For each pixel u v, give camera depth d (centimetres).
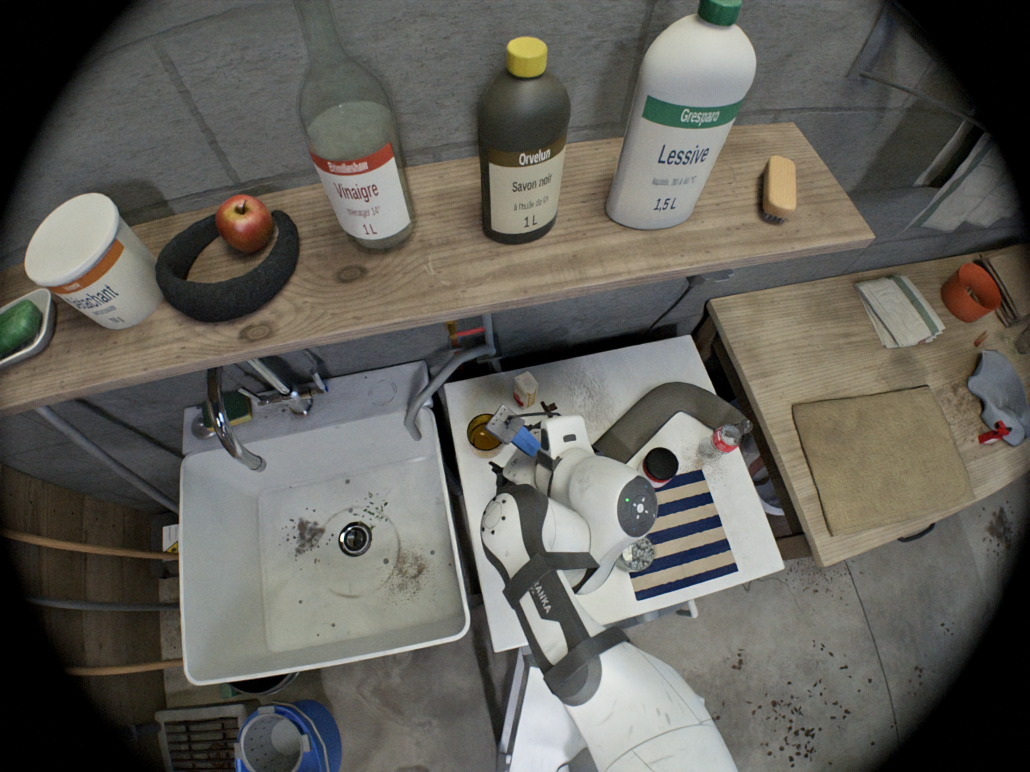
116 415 96.3
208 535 96.8
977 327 110.0
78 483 125.6
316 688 148.8
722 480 96.0
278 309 49.7
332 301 50.2
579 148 60.7
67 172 45.2
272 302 50.1
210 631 88.3
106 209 41.5
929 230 104.1
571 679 38.7
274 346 48.3
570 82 53.1
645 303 106.8
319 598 112.2
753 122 64.0
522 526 51.0
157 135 45.7
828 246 55.3
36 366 46.4
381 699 148.2
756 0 46.8
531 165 43.6
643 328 118.6
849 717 144.4
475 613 160.6
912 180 83.8
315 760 138.8
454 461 182.9
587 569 54.9
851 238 55.5
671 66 37.0
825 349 106.0
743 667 153.2
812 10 48.4
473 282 51.5
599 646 39.7
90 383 45.7
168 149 47.7
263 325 48.9
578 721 38.6
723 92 38.4
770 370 103.5
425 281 51.4
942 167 61.2
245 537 111.1
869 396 99.9
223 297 45.1
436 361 109.2
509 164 43.2
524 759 85.9
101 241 39.9
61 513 122.2
